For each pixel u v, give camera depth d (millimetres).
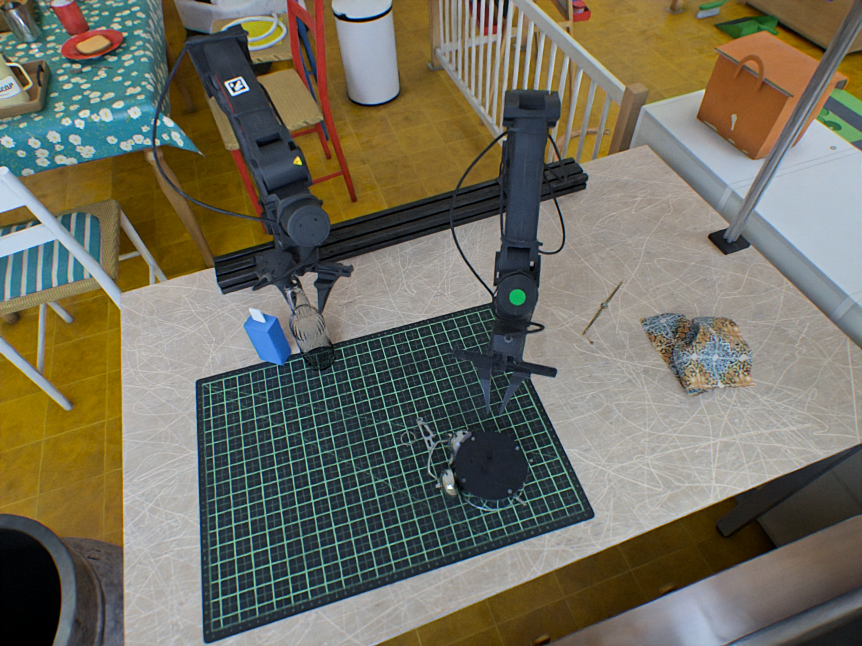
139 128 1620
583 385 965
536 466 878
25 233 1326
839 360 969
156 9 2117
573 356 1003
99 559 1094
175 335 1082
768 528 1471
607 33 3211
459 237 1206
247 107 784
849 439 881
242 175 2073
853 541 812
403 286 1128
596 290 1094
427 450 904
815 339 998
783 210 1189
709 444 888
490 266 1149
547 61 3058
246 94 791
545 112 798
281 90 2154
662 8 3359
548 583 1451
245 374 1014
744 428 901
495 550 806
